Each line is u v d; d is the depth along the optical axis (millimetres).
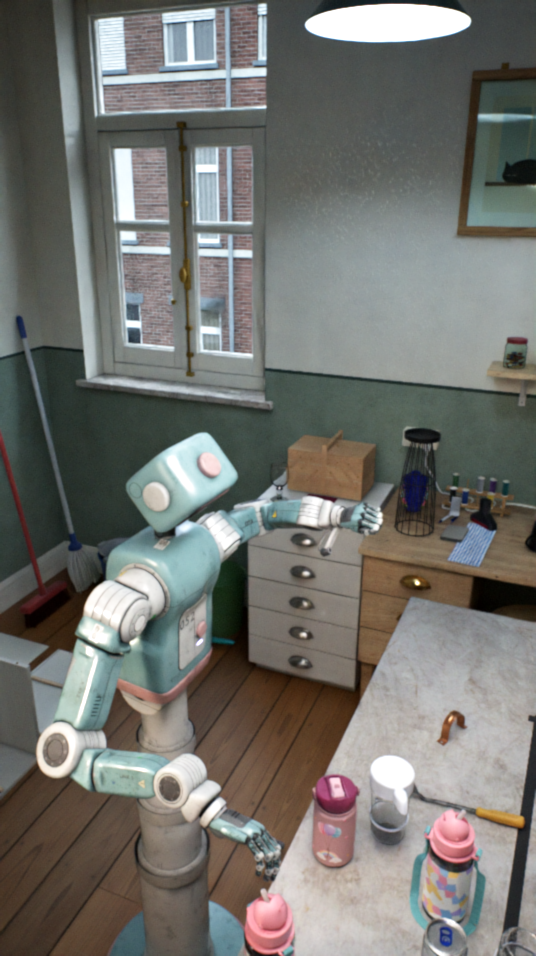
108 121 3009
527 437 2655
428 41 2343
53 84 2897
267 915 938
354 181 2580
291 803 2314
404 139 2470
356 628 2670
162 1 2758
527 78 2257
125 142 3014
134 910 1965
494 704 1617
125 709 2730
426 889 1128
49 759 1089
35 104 2957
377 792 1221
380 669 1734
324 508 1414
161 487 1123
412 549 2367
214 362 3208
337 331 2795
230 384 3213
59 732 1097
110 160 3070
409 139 2464
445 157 2440
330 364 2852
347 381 2849
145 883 1523
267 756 2507
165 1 2754
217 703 2767
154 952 1590
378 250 2630
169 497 1129
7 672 2387
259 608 2812
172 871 1490
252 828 983
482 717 1577
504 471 2731
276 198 2709
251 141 2813
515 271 2478
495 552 2352
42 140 3001
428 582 2344
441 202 2493
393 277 2643
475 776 1416
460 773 1423
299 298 2808
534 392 2591
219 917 1786
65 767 1075
